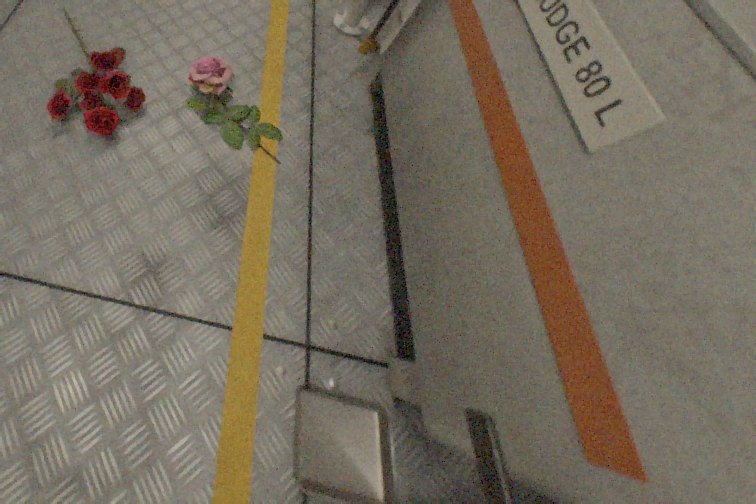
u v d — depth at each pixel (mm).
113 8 794
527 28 278
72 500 366
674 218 170
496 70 303
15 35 749
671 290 166
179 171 571
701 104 167
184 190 552
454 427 283
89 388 417
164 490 369
